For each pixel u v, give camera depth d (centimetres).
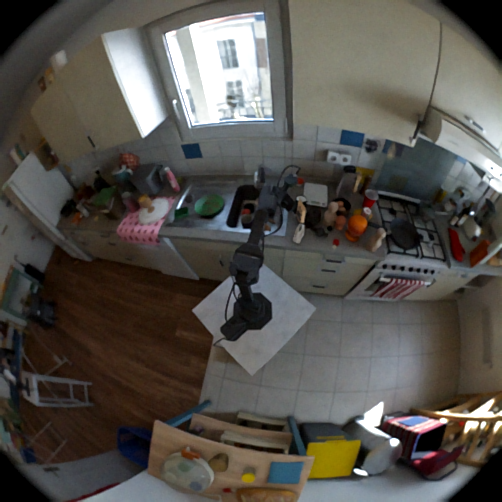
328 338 155.9
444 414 56.3
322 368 143.1
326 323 163.1
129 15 31.5
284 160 123.1
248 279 61.0
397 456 48.0
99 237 157.5
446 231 95.5
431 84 30.6
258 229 68.5
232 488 44.3
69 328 180.9
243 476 44.8
